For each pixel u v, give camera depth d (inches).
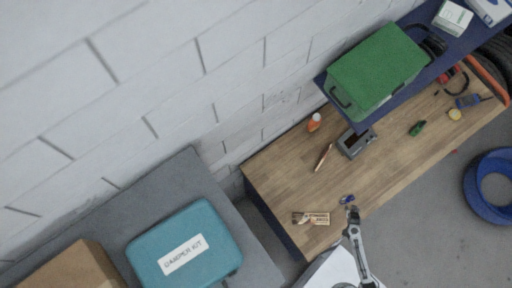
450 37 74.89
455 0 77.04
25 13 25.77
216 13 38.54
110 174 52.79
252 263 55.78
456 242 118.51
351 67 66.13
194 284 51.33
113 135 45.36
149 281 51.43
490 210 113.04
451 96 92.89
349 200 86.04
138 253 52.38
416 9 76.55
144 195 58.43
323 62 69.25
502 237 118.83
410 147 89.63
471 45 74.42
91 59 32.98
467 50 74.14
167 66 40.67
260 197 93.88
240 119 66.57
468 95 91.47
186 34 38.28
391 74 65.76
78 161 44.97
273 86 64.01
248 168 88.52
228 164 84.19
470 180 117.68
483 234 119.09
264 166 88.62
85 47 31.47
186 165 59.61
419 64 66.22
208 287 52.38
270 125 80.15
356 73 65.84
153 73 40.13
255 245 56.43
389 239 118.84
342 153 89.33
